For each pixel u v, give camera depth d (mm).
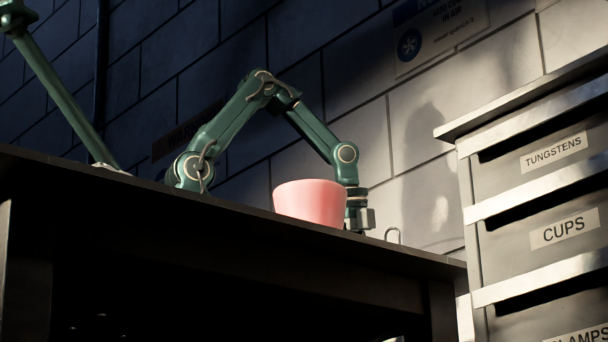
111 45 3376
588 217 1154
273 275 1476
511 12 2048
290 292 1504
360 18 2410
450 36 2160
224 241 1442
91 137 1650
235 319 1837
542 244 1194
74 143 3419
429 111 2162
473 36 2113
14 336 1197
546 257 1186
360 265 1588
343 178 1891
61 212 1299
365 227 1869
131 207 1357
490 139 1260
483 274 1252
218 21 2895
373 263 1590
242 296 1717
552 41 1950
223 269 1425
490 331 1223
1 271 1222
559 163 1202
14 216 1247
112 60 3345
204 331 1911
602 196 1147
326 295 1526
